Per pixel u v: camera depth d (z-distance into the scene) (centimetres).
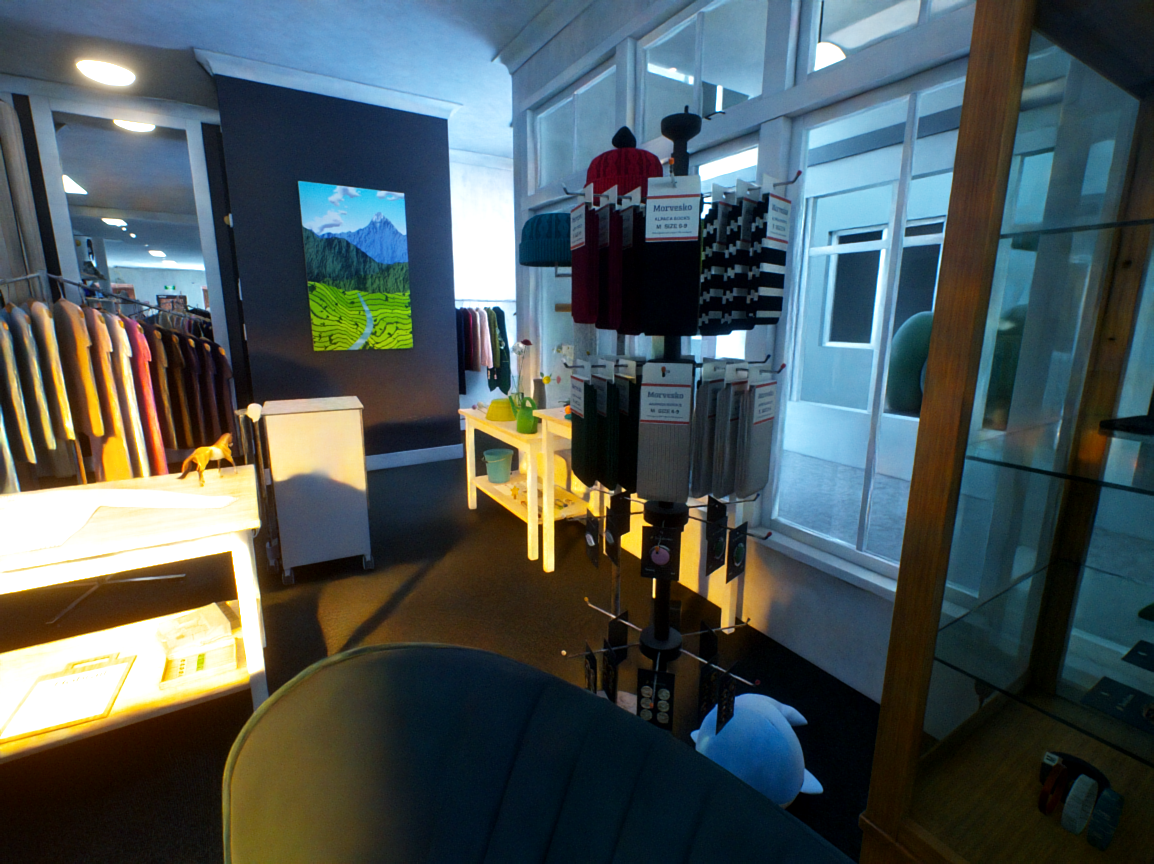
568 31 304.5
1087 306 129.5
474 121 484.1
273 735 55.1
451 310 480.1
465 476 449.5
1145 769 87.7
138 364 253.0
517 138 369.7
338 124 409.4
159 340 253.8
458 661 55.6
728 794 39.6
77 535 142.4
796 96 187.5
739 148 217.3
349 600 253.6
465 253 598.1
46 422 224.4
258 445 264.4
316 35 336.0
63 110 412.4
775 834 36.6
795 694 191.4
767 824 37.4
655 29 250.8
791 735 144.3
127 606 247.9
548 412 263.2
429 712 52.5
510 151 572.4
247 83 376.3
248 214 389.7
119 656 176.9
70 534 142.3
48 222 421.3
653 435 89.7
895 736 74.2
